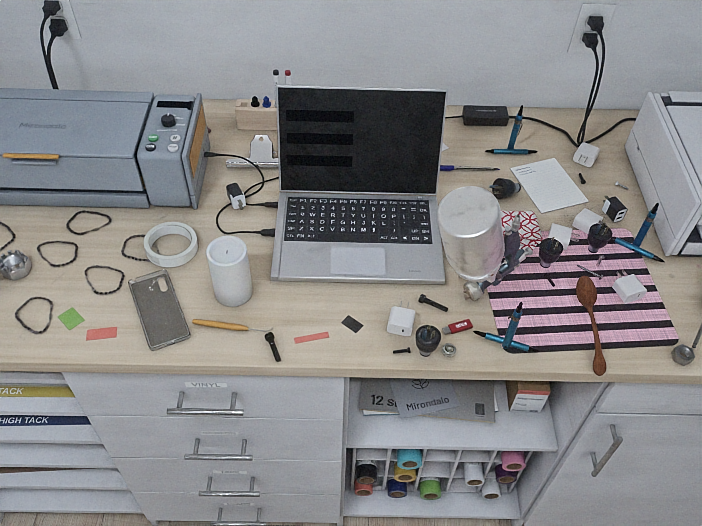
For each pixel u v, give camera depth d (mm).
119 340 1166
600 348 1161
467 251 1045
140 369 1149
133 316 1198
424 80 1564
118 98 1353
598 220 1335
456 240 1026
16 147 1253
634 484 1569
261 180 1425
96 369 1149
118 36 1482
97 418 1332
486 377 1163
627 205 1407
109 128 1294
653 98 1392
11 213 1346
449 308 1227
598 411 1298
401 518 1883
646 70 1541
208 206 1373
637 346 1184
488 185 1434
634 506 1674
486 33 1471
